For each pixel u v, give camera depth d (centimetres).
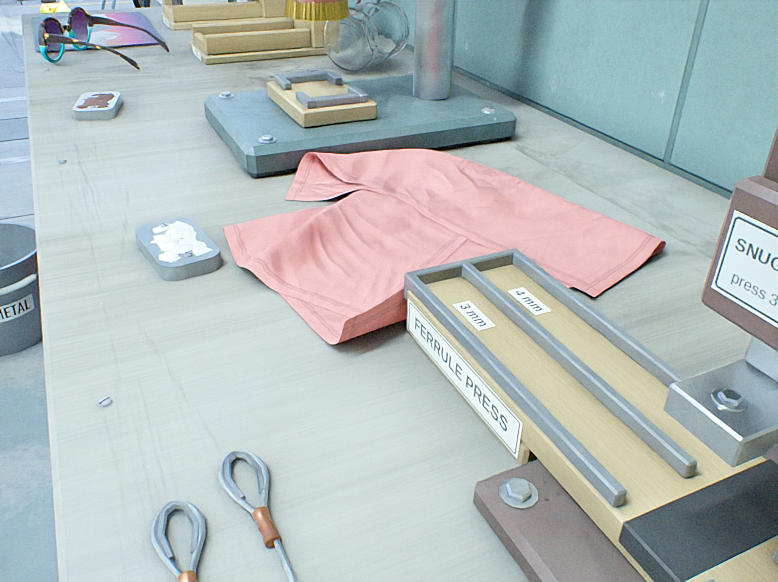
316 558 30.0
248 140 66.6
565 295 41.4
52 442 36.0
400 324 45.6
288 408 38.3
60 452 35.1
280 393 39.4
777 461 33.4
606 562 28.2
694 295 49.6
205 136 76.8
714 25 63.0
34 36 117.6
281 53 108.6
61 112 83.2
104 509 32.0
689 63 66.4
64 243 54.4
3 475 150.8
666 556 26.4
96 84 94.1
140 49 112.7
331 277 50.0
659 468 30.4
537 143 77.0
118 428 36.7
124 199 61.9
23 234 194.9
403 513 32.2
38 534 137.7
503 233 56.7
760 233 22.0
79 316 45.7
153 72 100.2
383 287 48.9
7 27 562.4
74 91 91.0
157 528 30.7
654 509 28.3
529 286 43.6
